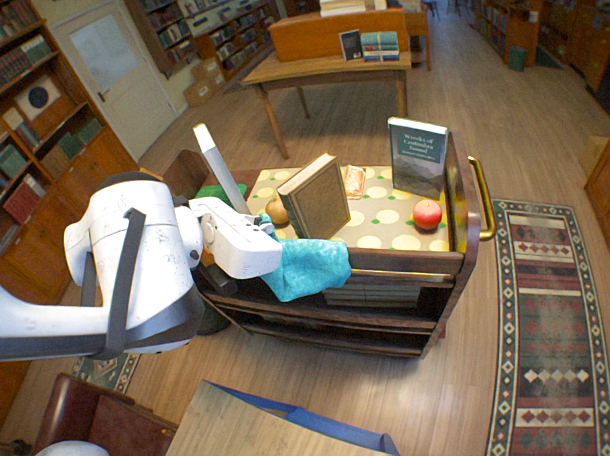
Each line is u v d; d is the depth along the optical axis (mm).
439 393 1007
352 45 1443
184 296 231
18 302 110
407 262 470
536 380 864
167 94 3462
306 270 539
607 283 956
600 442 575
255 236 401
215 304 984
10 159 1474
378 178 707
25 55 1369
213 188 861
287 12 6305
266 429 441
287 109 2881
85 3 1901
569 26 2085
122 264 189
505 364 971
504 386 912
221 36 3815
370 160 2034
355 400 1097
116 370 1437
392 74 1453
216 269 415
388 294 751
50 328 123
